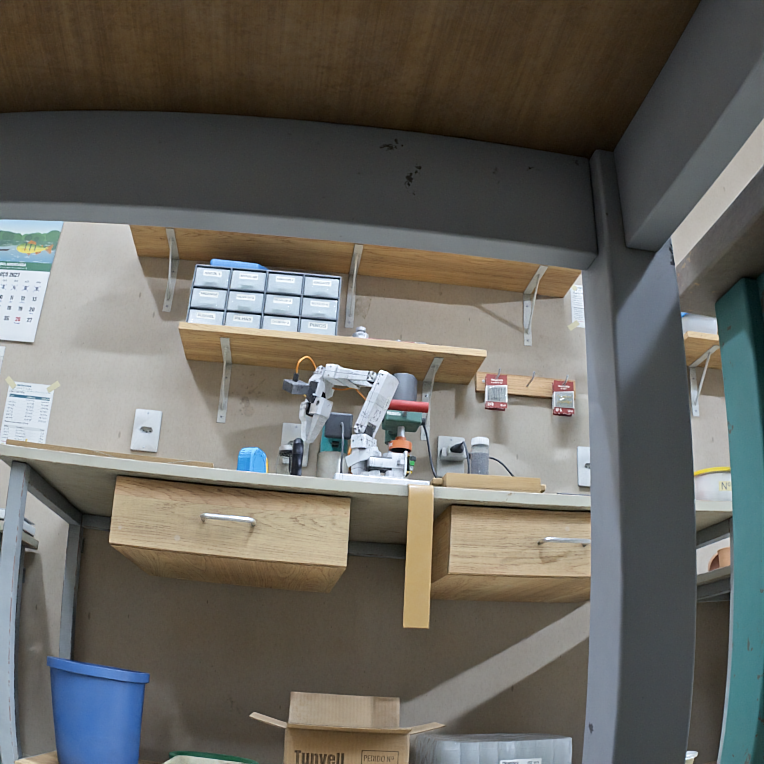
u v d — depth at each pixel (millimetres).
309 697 1664
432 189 508
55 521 2041
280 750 1913
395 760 1470
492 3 406
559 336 2439
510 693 2044
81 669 1426
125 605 1993
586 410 2365
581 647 2112
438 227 499
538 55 444
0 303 2227
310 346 2127
